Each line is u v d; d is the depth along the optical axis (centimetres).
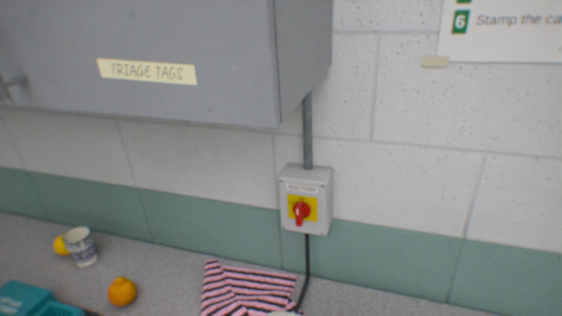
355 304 91.4
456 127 69.8
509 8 57.7
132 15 42.3
